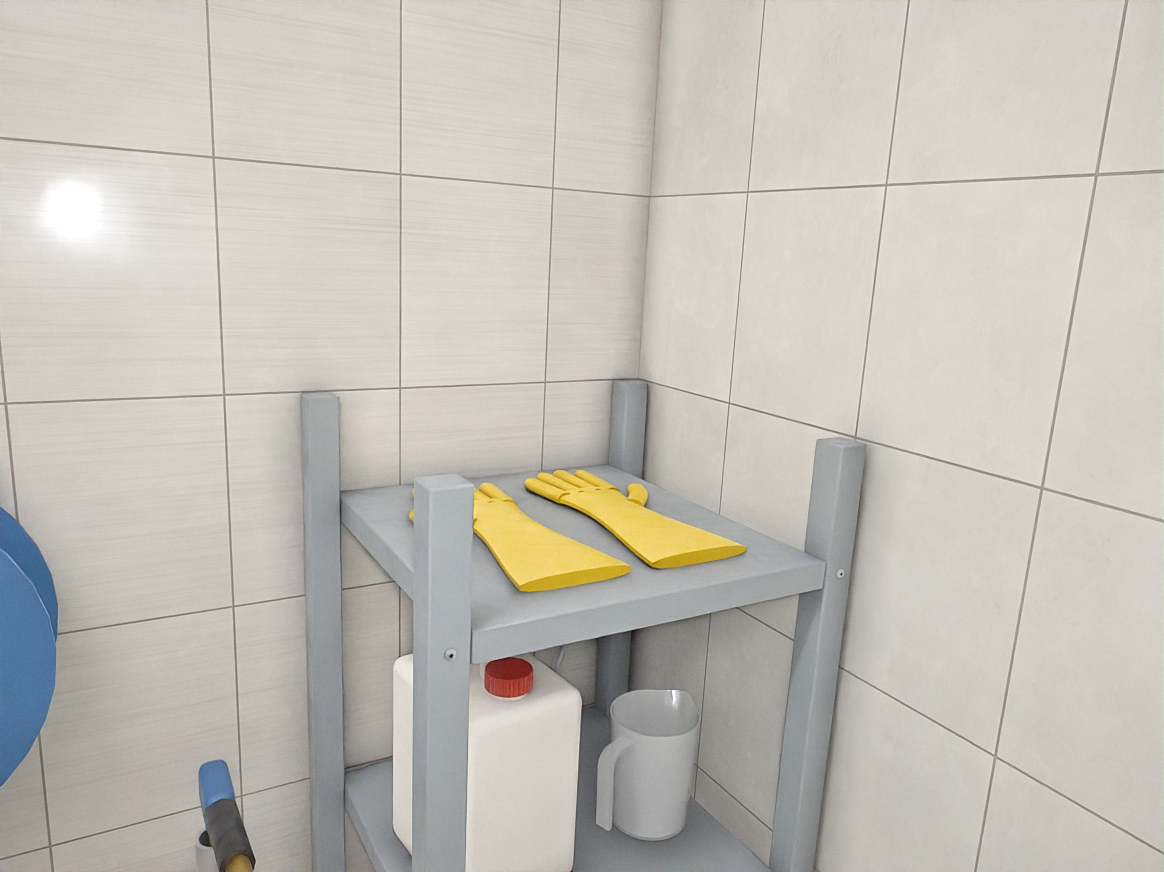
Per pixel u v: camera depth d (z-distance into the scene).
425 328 1.031
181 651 0.967
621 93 1.097
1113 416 0.650
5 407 0.832
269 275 0.928
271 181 0.909
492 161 1.029
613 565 0.780
